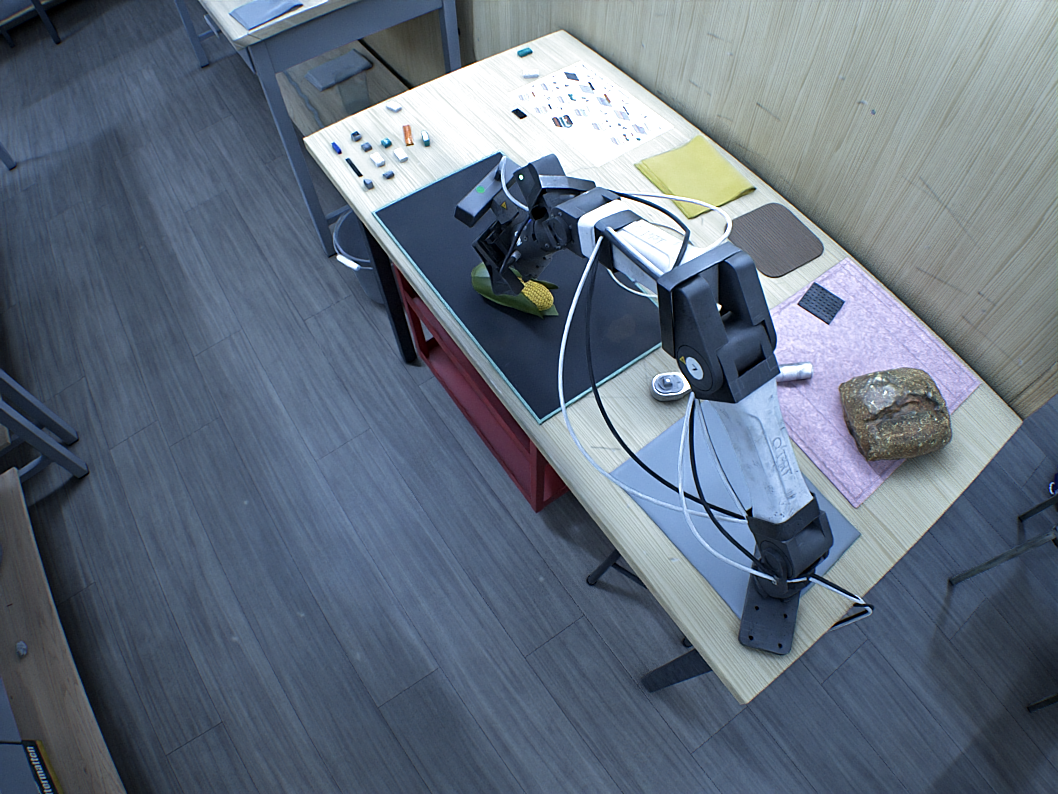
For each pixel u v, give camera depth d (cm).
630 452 73.6
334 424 191.3
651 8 119.9
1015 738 142.6
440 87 134.8
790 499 69.4
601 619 163.6
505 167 89.7
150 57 295.3
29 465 166.9
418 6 169.7
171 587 166.6
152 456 186.1
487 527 175.9
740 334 64.5
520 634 161.9
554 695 154.4
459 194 117.8
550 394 97.3
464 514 177.7
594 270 71.8
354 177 121.2
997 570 166.0
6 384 155.5
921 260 99.4
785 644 78.3
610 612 164.5
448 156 123.6
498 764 146.3
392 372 199.9
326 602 165.7
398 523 176.5
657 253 66.8
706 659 80.5
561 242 79.4
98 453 186.4
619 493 90.1
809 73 98.3
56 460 170.0
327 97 240.9
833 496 89.3
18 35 324.4
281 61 158.0
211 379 199.3
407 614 164.4
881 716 148.7
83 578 166.8
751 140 118.4
